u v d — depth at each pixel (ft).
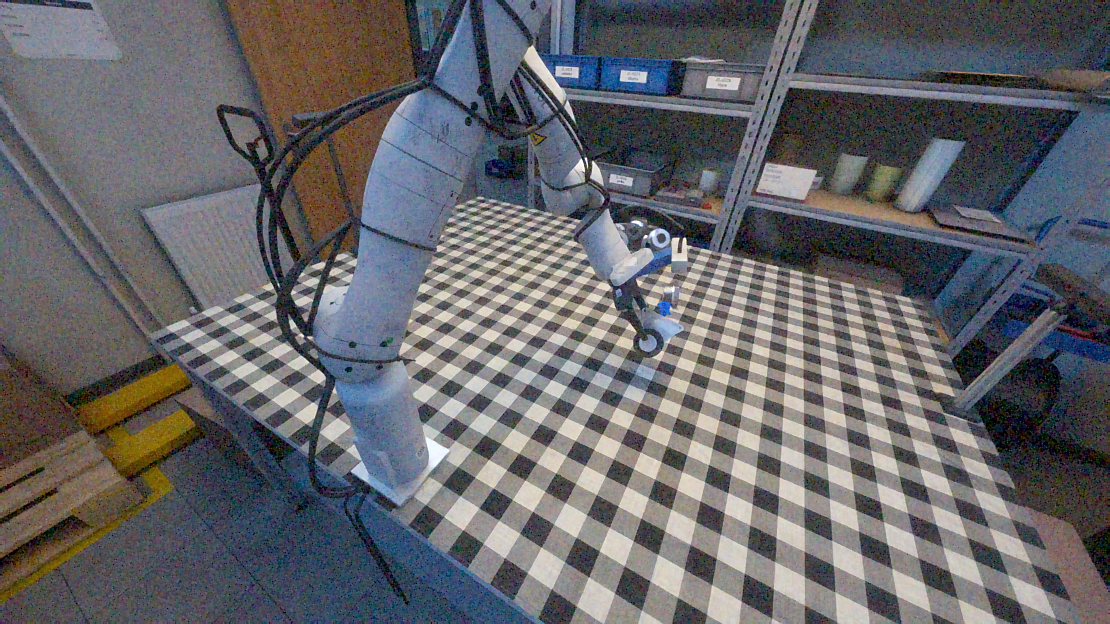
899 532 1.881
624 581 1.665
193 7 5.391
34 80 4.457
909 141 4.867
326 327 1.326
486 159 19.514
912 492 2.063
